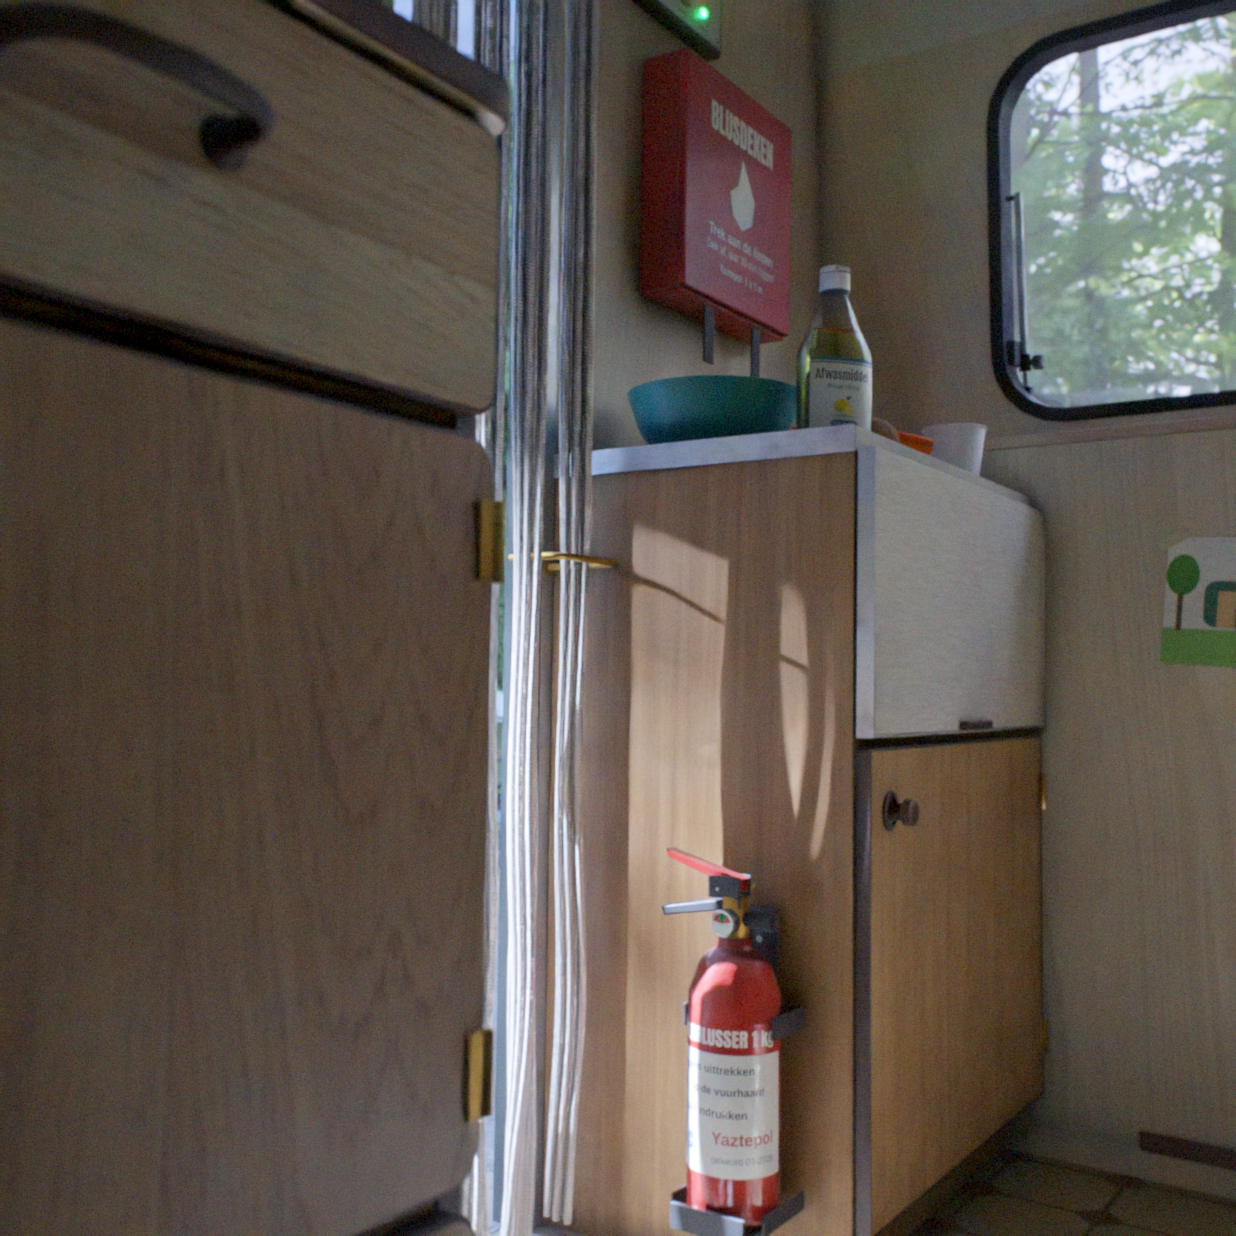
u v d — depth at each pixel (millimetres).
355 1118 556
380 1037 568
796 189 1919
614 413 1518
